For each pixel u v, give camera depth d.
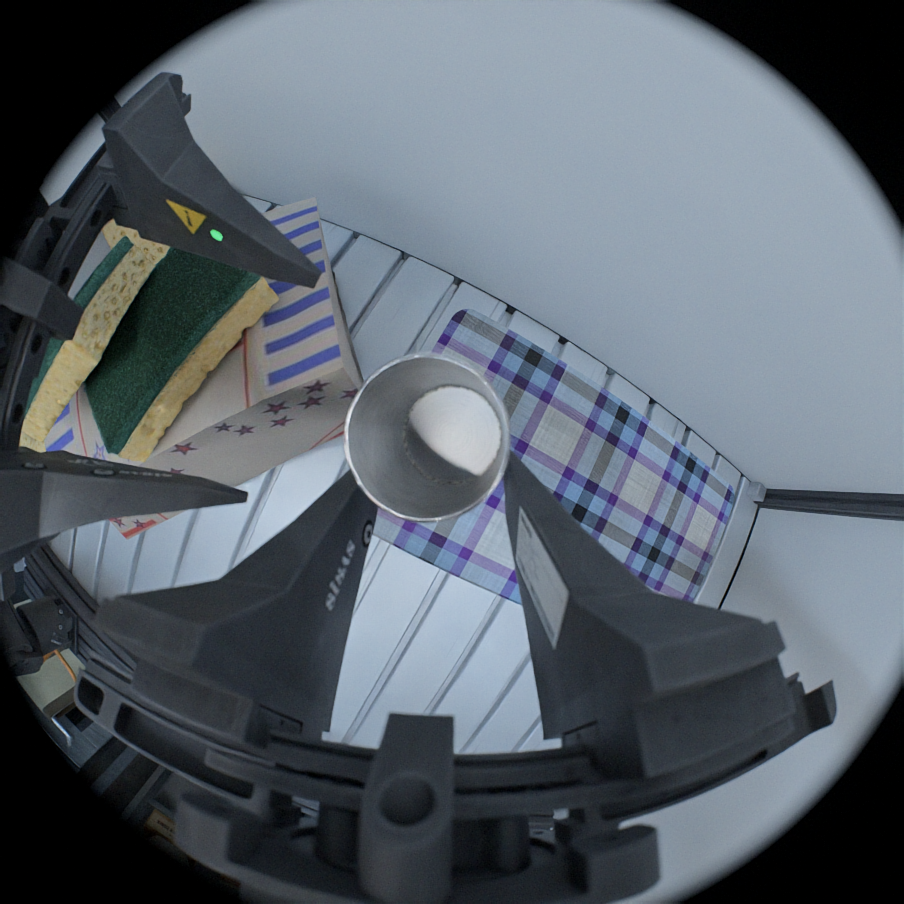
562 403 0.296
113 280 0.107
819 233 0.075
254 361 0.166
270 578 0.057
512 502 0.093
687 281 0.161
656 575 0.305
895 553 0.130
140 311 0.136
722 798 0.155
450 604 0.283
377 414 0.095
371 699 0.281
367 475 0.084
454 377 0.103
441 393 0.124
